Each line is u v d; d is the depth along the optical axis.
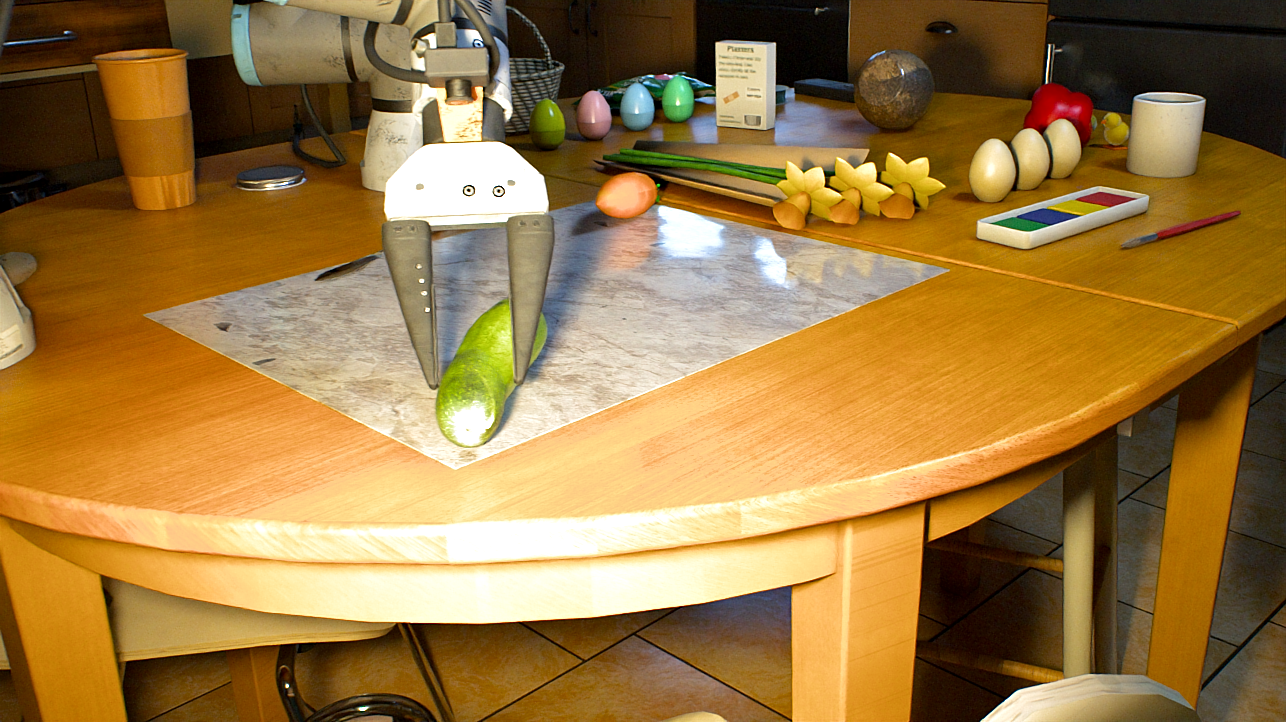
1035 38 3.129
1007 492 0.853
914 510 0.782
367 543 0.642
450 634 1.873
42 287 1.039
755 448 0.713
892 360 0.836
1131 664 1.759
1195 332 0.870
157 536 0.662
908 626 0.813
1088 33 2.956
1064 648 1.402
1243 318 0.898
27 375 0.851
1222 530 1.225
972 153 1.431
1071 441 0.748
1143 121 1.291
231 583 0.755
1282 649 1.783
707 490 0.666
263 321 0.940
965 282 0.988
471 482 0.683
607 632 1.867
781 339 0.878
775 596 1.948
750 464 0.694
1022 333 0.877
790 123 1.629
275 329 0.923
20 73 2.332
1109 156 1.398
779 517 0.663
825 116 1.669
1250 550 2.040
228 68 4.717
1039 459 0.737
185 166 1.277
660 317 0.926
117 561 0.789
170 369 0.855
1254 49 2.705
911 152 1.444
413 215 0.772
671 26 4.001
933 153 1.436
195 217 1.247
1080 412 0.752
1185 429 1.208
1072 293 0.956
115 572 0.794
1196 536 1.239
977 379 0.801
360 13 0.793
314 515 0.652
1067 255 1.049
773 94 1.587
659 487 0.671
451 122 0.764
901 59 1.510
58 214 1.273
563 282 1.012
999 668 1.442
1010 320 0.903
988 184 1.204
